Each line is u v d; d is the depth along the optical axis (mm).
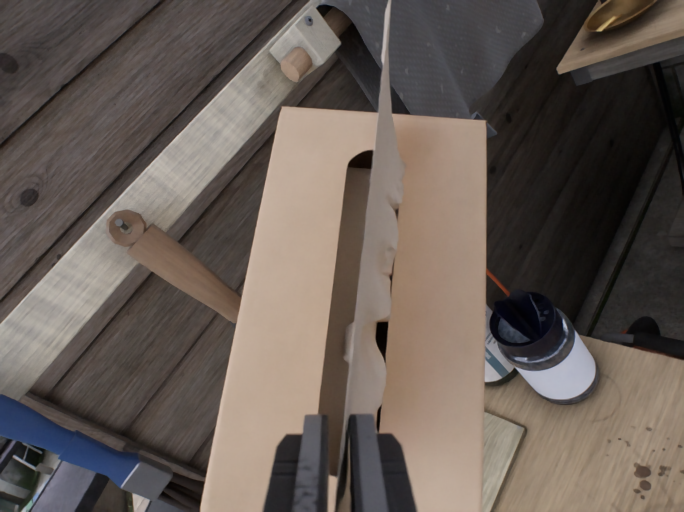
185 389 602
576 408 413
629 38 538
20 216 476
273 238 210
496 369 464
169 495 330
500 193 960
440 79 399
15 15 455
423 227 207
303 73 341
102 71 511
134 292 558
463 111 423
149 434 579
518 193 998
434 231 206
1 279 472
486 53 448
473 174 215
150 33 534
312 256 205
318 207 214
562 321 372
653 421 360
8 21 452
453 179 215
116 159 526
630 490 339
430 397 180
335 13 348
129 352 556
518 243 1017
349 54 395
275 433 179
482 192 211
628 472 348
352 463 91
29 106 471
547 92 1028
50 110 486
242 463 176
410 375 184
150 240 300
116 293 540
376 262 178
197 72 570
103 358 539
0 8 449
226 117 354
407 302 195
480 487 168
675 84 1368
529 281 1059
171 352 586
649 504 324
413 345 188
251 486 172
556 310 369
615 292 1190
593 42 594
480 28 441
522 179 1002
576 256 1179
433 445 174
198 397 614
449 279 197
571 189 1131
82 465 291
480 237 203
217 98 348
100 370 538
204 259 600
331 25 345
